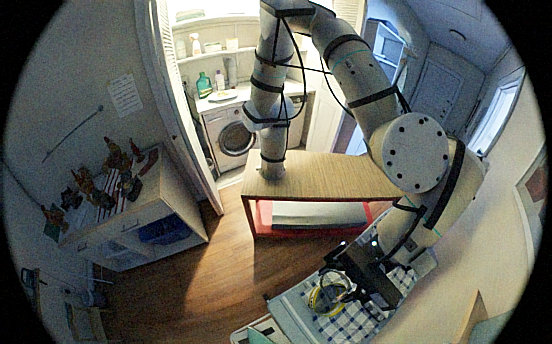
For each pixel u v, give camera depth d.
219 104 1.242
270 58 0.323
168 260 1.134
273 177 0.826
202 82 1.243
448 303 0.148
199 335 0.720
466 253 0.225
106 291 0.690
